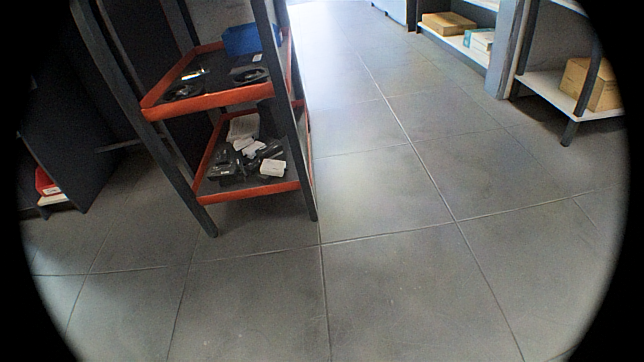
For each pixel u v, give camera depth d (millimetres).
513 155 1035
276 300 749
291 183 834
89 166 1223
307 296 746
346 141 1270
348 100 1573
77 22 454
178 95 687
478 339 593
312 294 748
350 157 1177
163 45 953
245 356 645
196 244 940
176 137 972
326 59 2154
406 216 900
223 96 629
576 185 869
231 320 721
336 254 832
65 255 977
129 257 933
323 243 869
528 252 730
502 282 683
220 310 747
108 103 1312
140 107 627
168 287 822
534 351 541
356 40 2430
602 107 913
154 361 651
